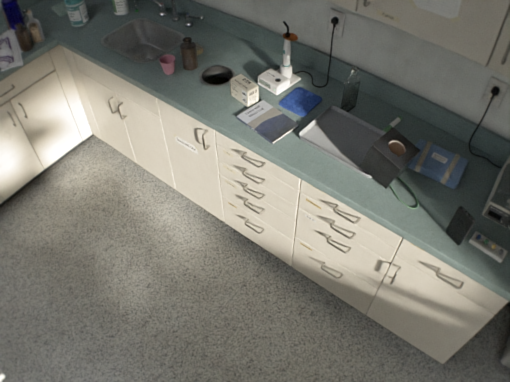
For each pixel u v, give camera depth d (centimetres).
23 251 245.4
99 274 237.4
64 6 248.4
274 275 237.9
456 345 179.6
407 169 169.2
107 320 221.3
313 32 195.0
